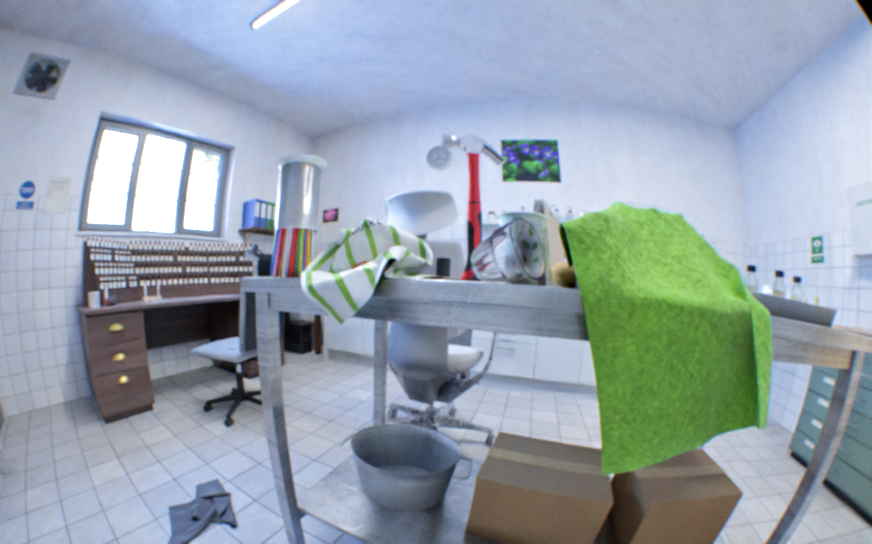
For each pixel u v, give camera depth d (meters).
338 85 2.373
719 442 1.064
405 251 0.461
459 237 2.963
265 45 1.580
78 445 0.894
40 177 0.832
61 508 0.485
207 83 1.896
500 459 0.684
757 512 0.437
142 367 1.435
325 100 2.651
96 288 1.270
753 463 0.727
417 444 0.957
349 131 3.361
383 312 0.481
